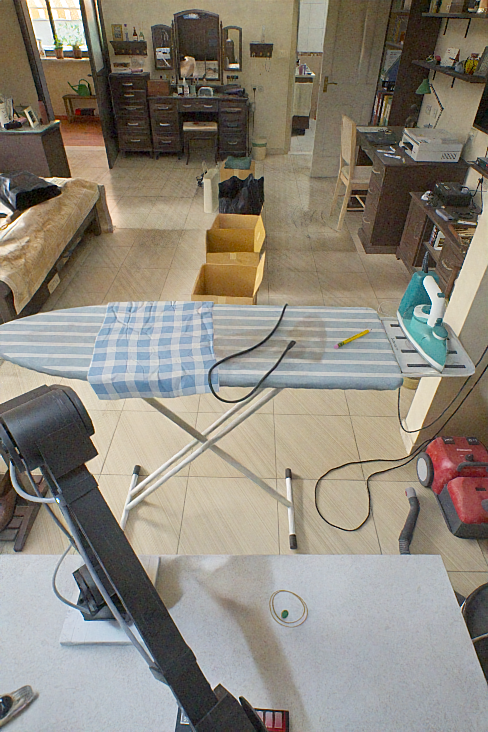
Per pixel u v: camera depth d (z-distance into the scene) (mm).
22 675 758
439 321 1170
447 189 3143
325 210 4565
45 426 435
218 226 3885
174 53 5511
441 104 3851
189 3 5252
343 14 4419
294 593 868
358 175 3913
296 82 6789
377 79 4768
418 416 1967
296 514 1810
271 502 1852
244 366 1157
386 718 719
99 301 3096
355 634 815
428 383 1865
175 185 5142
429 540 1729
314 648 796
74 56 7389
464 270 1572
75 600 838
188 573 899
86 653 785
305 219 4362
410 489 1865
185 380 1110
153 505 1834
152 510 1815
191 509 1821
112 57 5614
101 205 3860
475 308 1529
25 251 2668
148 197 4804
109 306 1376
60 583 880
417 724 713
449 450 1812
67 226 3141
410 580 894
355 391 2400
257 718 454
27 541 1703
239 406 1478
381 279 3405
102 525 447
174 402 2314
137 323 1306
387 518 1801
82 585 692
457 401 1826
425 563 922
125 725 707
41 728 703
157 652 435
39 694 738
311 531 1752
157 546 1694
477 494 1666
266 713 720
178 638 447
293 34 5417
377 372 1145
